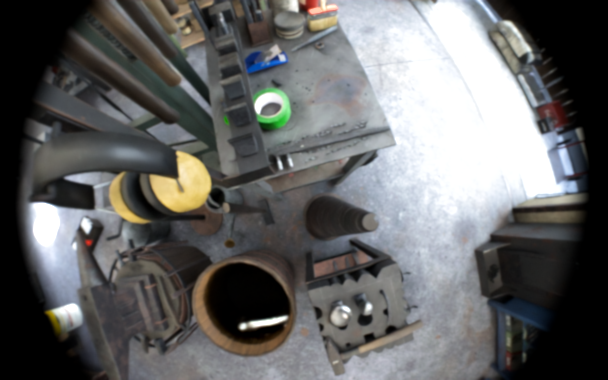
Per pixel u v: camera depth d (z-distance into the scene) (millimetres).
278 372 1198
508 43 1378
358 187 1361
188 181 206
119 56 352
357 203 1347
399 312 636
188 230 1352
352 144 518
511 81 1466
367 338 652
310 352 1217
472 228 1296
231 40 430
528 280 927
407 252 1293
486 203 1316
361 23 1562
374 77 1474
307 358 1210
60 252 1349
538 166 1340
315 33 580
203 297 917
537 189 1312
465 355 1152
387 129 518
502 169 1346
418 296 1247
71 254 1344
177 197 200
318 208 929
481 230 1290
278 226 1341
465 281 1244
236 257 891
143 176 184
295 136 531
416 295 1249
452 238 1293
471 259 1265
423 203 1334
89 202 168
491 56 1509
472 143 1384
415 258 1285
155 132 1464
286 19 530
